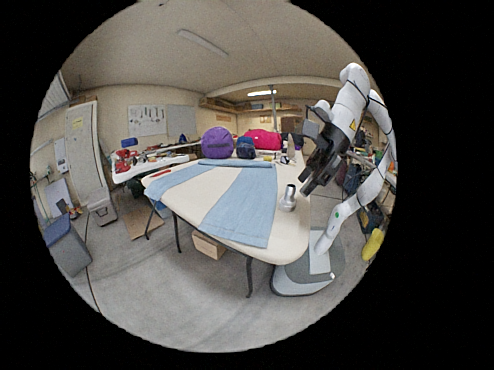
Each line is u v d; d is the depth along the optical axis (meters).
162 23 0.459
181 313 0.263
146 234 0.900
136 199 1.719
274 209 0.239
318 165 0.149
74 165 1.045
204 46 1.259
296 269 0.317
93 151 1.428
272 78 2.385
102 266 0.401
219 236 0.197
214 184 0.416
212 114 4.638
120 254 0.637
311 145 3.954
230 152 0.795
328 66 0.777
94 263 0.371
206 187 0.397
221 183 0.420
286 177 0.413
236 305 0.332
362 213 0.417
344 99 0.079
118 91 1.776
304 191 0.168
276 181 0.385
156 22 0.394
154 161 0.928
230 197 0.316
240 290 0.447
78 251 0.267
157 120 2.896
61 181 0.777
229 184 0.406
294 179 0.384
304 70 1.467
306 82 1.776
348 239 0.388
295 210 0.219
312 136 0.129
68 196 0.917
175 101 3.219
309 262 0.316
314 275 0.223
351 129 0.085
